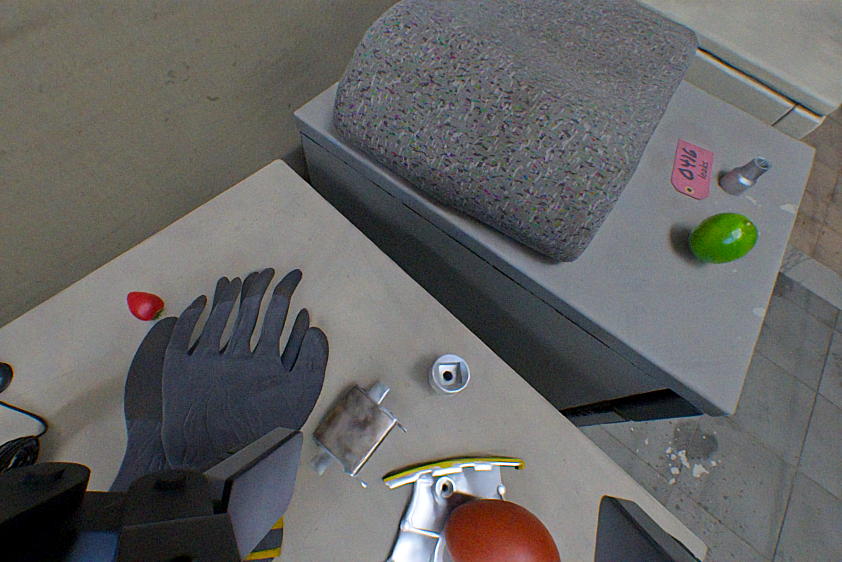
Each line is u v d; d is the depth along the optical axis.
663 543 0.076
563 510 0.301
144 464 0.281
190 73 0.395
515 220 0.357
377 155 0.402
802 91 0.555
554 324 0.429
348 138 0.413
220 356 0.309
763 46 0.584
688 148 0.497
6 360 0.306
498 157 0.349
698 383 0.356
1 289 0.383
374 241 0.581
